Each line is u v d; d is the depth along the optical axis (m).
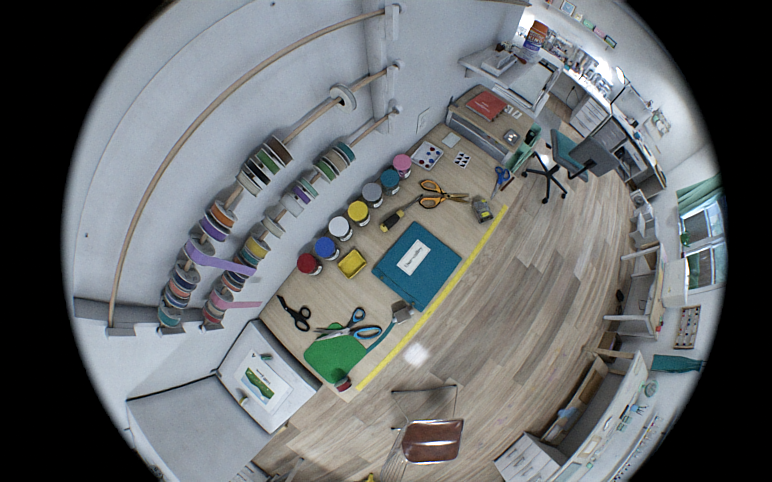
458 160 0.853
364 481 1.121
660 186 1.238
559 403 1.286
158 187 0.152
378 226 0.784
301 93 0.278
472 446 1.238
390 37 0.239
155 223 0.171
